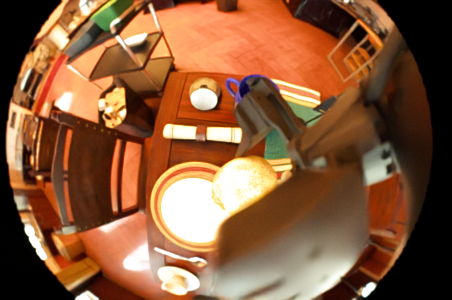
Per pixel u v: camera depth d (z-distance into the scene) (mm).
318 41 1359
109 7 215
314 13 1134
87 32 282
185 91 399
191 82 404
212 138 343
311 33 1392
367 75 940
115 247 954
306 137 74
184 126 346
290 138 90
